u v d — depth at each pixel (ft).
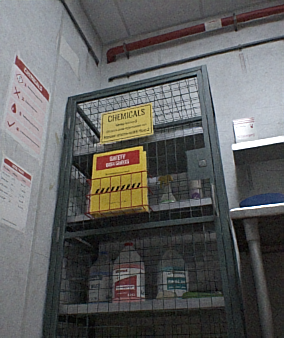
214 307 4.408
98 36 9.231
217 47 8.202
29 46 5.746
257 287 3.710
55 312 4.843
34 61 5.833
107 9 8.496
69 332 5.581
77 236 5.274
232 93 7.496
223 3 8.390
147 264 6.410
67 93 6.886
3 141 4.702
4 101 4.860
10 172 4.738
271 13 7.843
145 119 5.842
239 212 3.930
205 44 8.361
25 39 5.654
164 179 6.346
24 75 5.454
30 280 4.808
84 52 8.139
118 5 8.396
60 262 5.163
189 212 5.249
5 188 4.583
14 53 5.281
